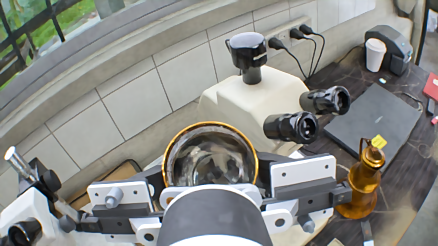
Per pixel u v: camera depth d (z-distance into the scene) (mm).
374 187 506
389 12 1214
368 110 769
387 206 563
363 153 490
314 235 538
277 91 341
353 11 959
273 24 740
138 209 150
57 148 532
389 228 520
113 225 150
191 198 122
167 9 562
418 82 859
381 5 1107
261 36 326
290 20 771
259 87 357
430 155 626
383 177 624
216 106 442
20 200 269
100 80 482
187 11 565
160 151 763
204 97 467
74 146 563
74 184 622
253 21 690
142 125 665
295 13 766
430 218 1105
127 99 596
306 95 331
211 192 125
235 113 365
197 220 100
